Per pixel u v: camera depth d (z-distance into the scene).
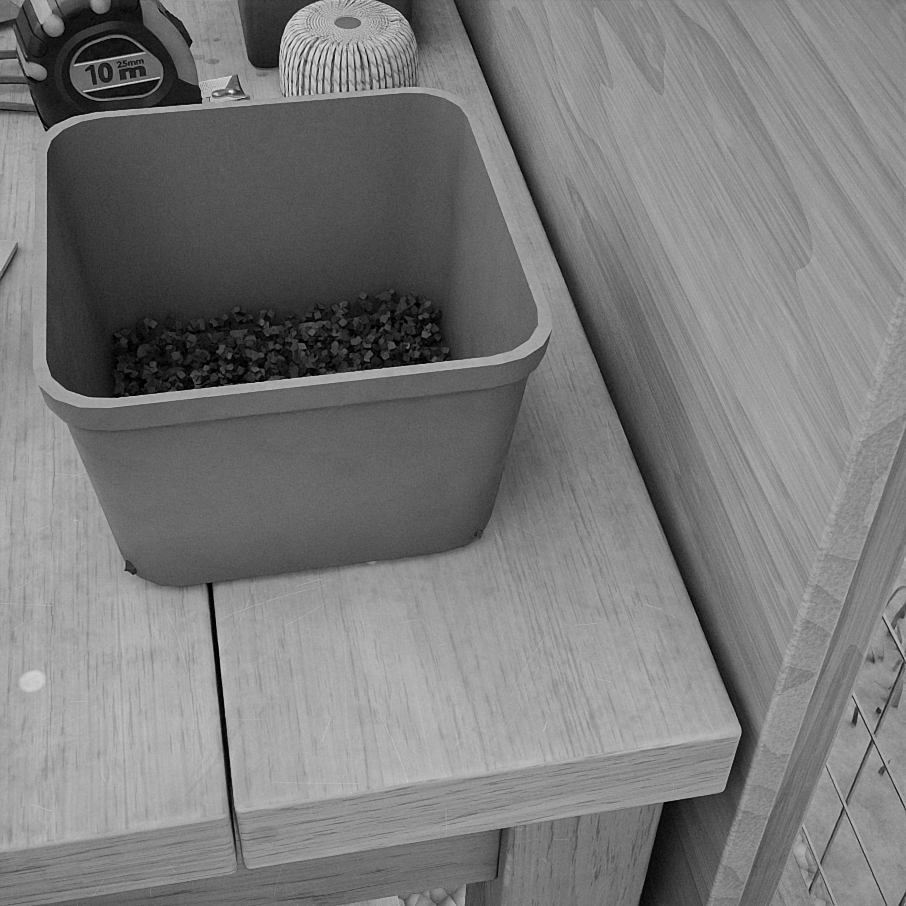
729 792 0.591
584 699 0.549
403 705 0.545
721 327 0.534
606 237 0.672
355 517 0.561
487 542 0.604
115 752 0.528
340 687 0.550
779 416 0.489
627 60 0.608
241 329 0.686
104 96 0.770
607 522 0.613
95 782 0.519
